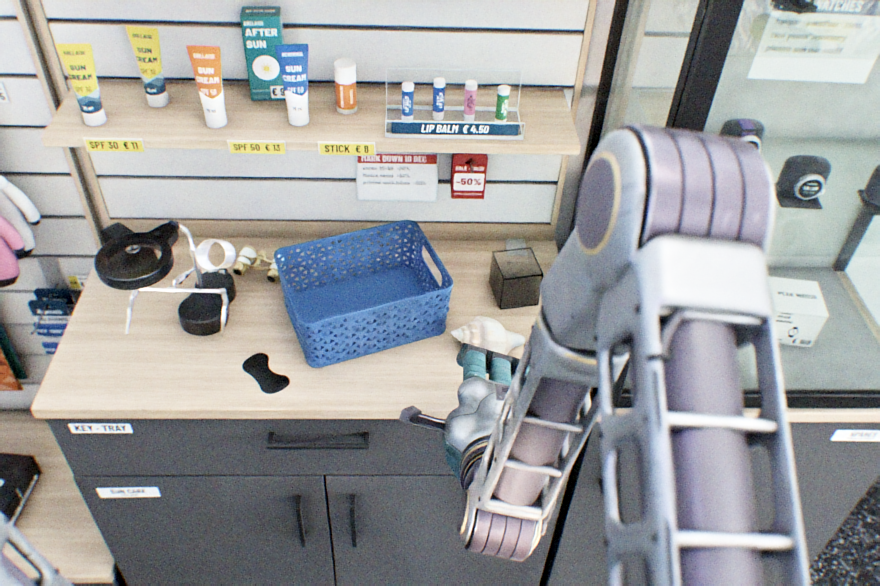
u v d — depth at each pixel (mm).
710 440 451
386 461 1377
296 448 1293
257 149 1214
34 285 1642
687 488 444
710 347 471
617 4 1241
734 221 487
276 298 1440
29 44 1274
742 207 489
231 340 1359
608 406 504
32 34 1269
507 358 1094
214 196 1497
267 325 1389
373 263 1472
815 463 1487
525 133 1248
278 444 1291
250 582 1673
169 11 1246
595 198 521
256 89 1277
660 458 434
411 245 1471
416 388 1295
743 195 489
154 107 1266
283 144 1209
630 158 491
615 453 492
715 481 443
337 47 1295
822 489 1551
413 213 1537
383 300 1437
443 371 1325
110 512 1468
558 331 616
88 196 1502
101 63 1304
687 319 475
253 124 1239
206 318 1347
